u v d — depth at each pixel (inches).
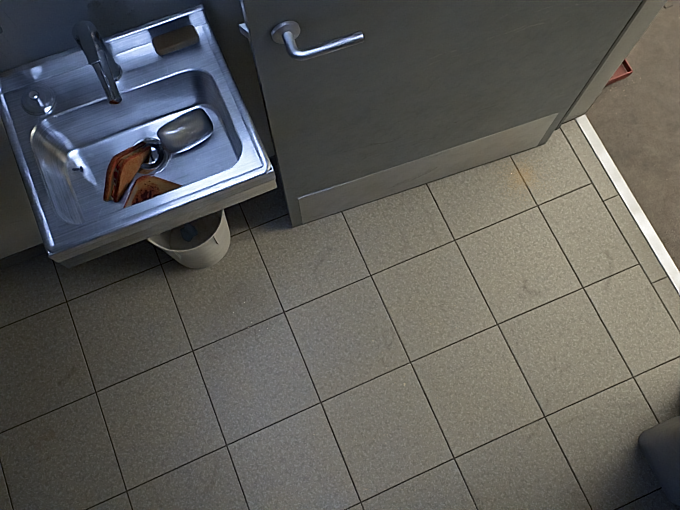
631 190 88.86
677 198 88.60
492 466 79.00
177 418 80.22
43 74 55.34
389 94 61.74
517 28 58.80
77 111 55.64
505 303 84.44
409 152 76.41
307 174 72.24
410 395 81.15
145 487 78.08
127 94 56.20
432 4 50.92
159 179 57.55
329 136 65.49
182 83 57.67
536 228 87.28
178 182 58.69
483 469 78.90
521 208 88.04
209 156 59.41
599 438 80.02
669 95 92.80
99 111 56.65
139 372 81.69
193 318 83.57
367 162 74.87
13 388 81.10
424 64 58.87
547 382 81.76
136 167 58.18
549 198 88.47
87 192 58.34
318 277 85.17
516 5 55.26
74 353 82.29
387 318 83.76
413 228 87.14
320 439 79.64
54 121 55.61
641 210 88.03
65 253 52.44
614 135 91.07
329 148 68.03
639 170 89.67
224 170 53.95
